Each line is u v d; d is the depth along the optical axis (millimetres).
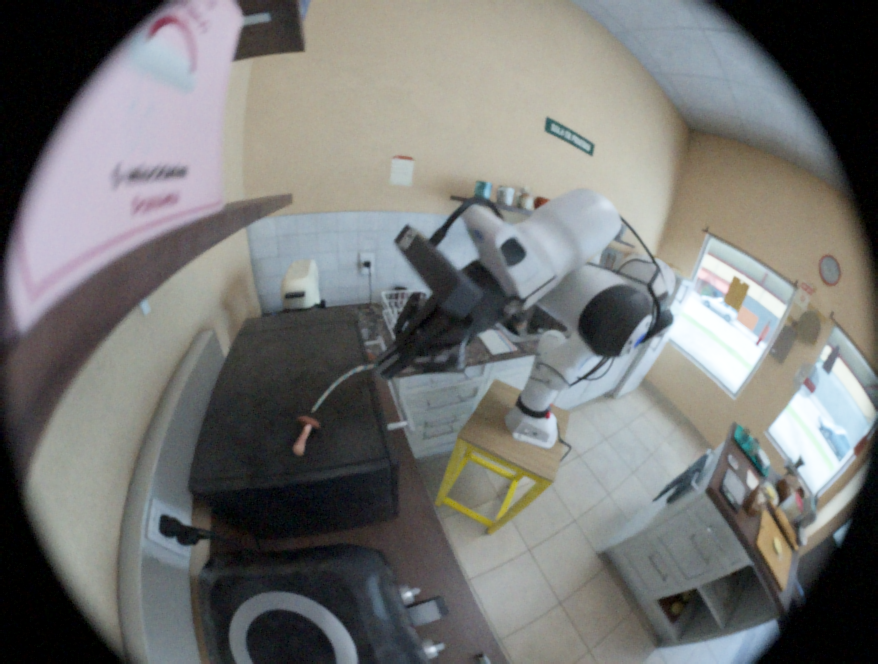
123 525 113
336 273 1188
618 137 1155
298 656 96
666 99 929
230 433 299
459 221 1258
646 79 801
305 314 607
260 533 341
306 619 134
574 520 1273
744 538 308
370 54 574
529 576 990
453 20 513
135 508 147
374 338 1078
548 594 889
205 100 67
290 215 927
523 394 849
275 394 382
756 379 1207
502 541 1171
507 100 885
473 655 252
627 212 1630
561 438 900
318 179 888
